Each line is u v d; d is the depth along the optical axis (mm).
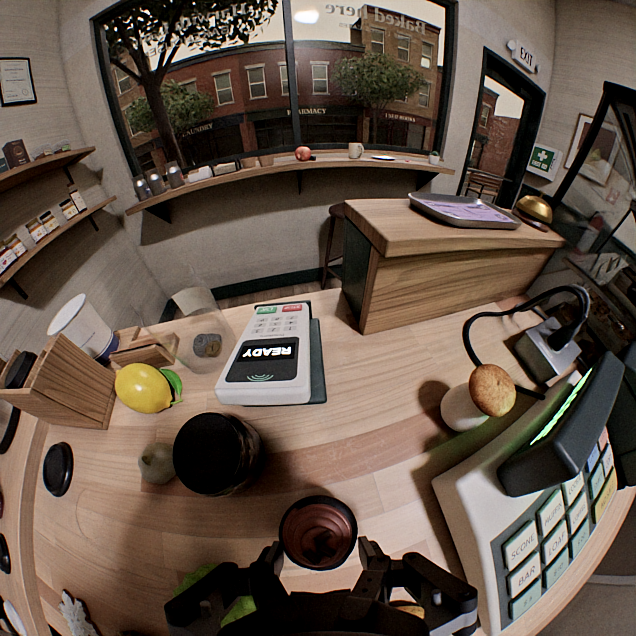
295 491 149
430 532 109
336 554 82
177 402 202
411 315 263
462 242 167
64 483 92
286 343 178
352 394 218
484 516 78
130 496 120
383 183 1264
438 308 267
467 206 227
